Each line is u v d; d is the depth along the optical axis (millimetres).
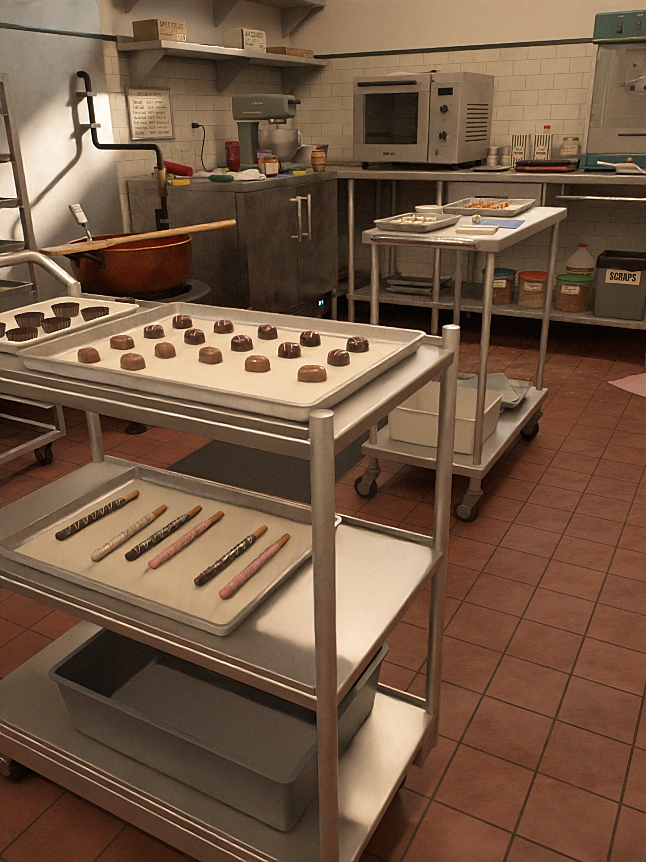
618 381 3480
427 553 1169
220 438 810
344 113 4660
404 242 1980
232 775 1081
